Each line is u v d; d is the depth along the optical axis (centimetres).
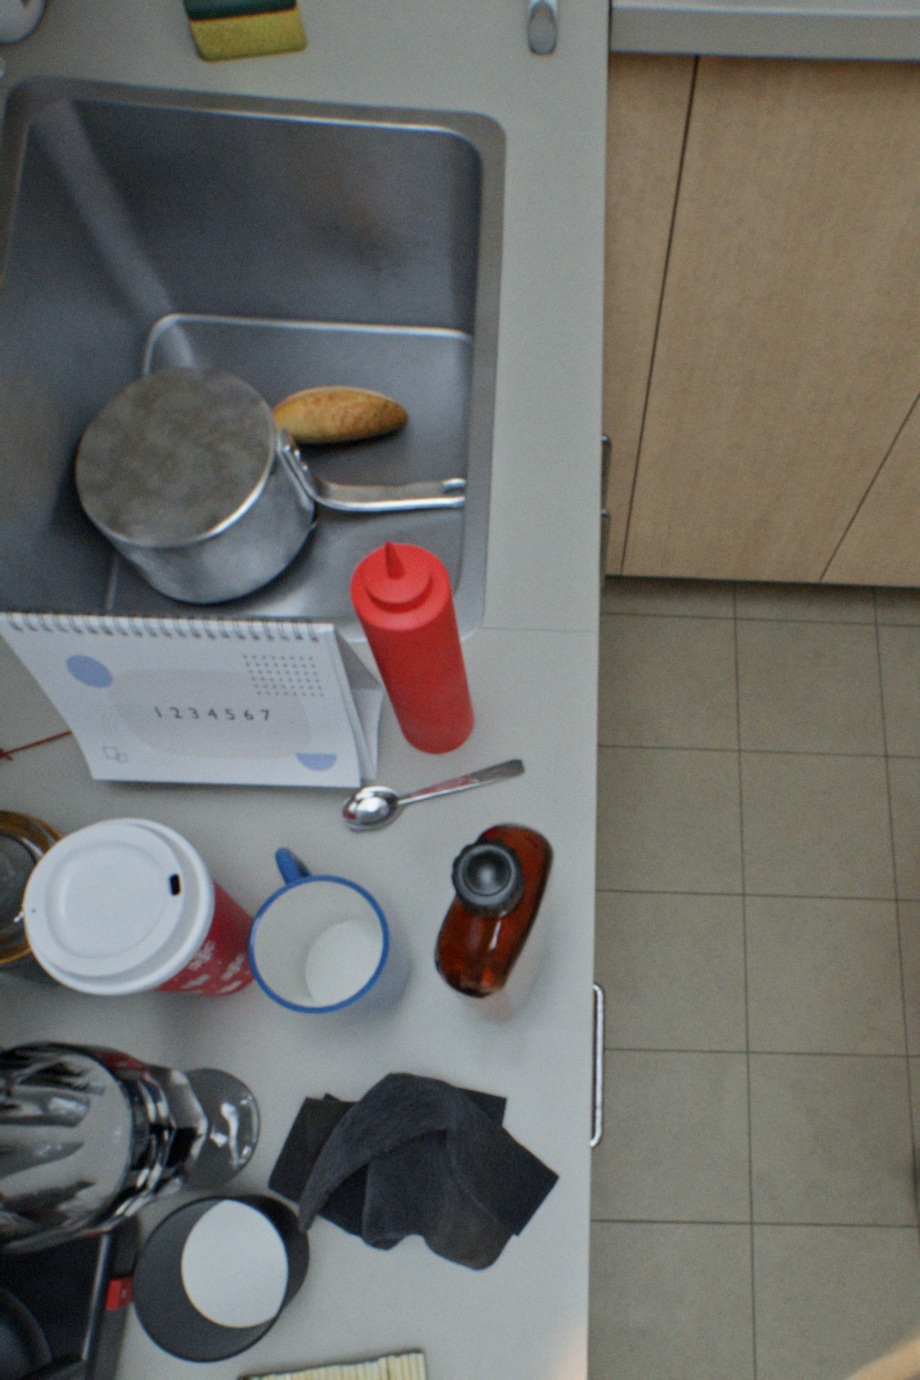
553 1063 52.9
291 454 72.0
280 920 47.2
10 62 69.7
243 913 49.7
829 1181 140.6
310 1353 48.8
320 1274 49.7
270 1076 52.2
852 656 162.9
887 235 93.3
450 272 80.5
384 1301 49.5
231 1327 48.1
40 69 69.7
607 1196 139.1
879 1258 138.0
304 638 44.7
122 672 47.0
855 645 163.5
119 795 56.1
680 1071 144.0
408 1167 46.6
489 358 64.7
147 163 73.0
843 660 162.7
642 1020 145.8
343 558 79.9
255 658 46.0
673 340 106.0
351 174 73.0
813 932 150.2
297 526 76.0
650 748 157.3
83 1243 45.9
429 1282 49.8
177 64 70.3
